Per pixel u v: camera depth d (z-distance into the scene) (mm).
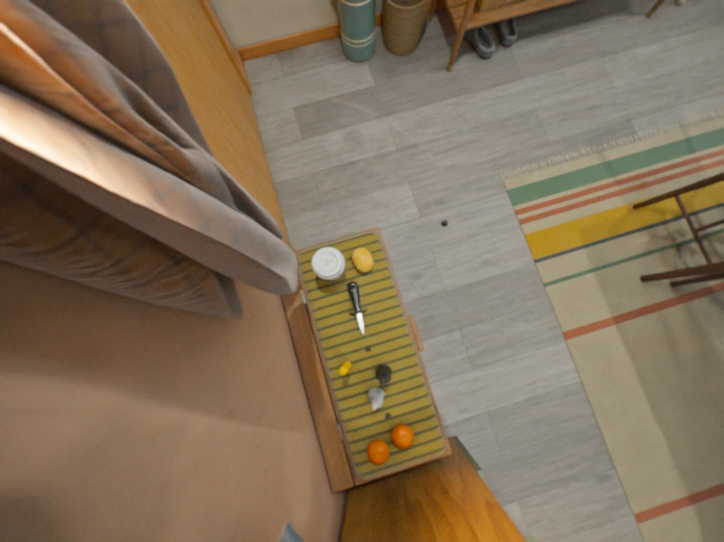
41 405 242
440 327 1430
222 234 345
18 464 217
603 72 1631
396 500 942
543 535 1300
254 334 709
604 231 1496
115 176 215
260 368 685
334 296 988
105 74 224
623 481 1328
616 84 1620
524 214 1508
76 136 195
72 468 251
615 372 1396
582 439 1357
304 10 1491
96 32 284
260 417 613
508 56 1645
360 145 1567
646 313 1436
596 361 1403
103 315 323
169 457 354
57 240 228
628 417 1367
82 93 206
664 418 1366
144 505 304
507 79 1624
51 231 223
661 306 1441
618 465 1337
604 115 1593
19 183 207
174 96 399
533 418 1370
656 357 1406
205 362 481
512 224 1505
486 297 1451
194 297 383
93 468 267
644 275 1446
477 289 1456
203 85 893
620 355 1407
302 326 1002
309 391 972
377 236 1027
